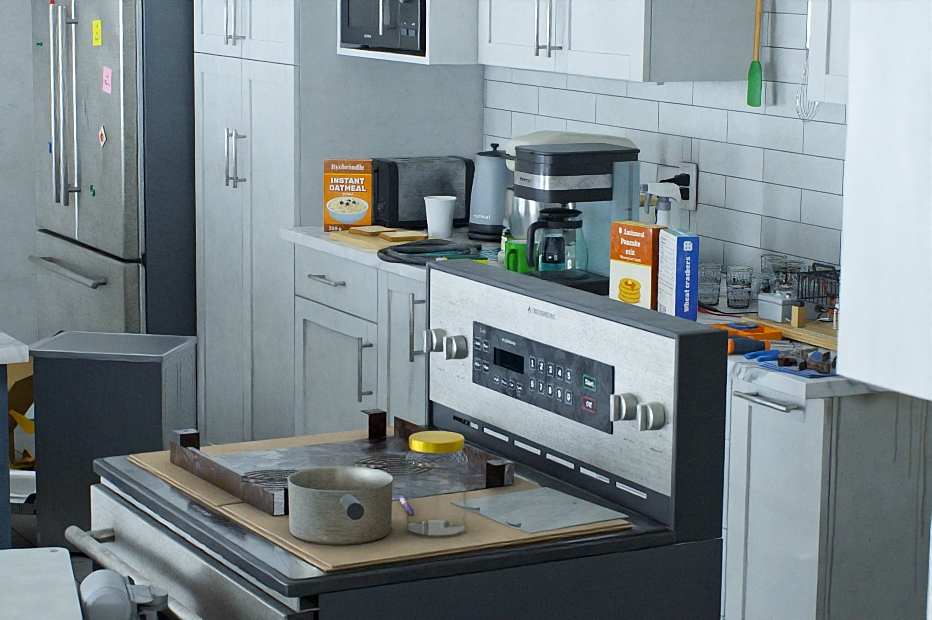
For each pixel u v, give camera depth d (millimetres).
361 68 6251
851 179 1624
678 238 4574
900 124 1571
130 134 6789
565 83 6026
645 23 5063
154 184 6850
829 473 4148
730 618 4434
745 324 4585
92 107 7003
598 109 5885
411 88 6335
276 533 2989
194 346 6375
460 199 6211
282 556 2903
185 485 3245
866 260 1615
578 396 3257
